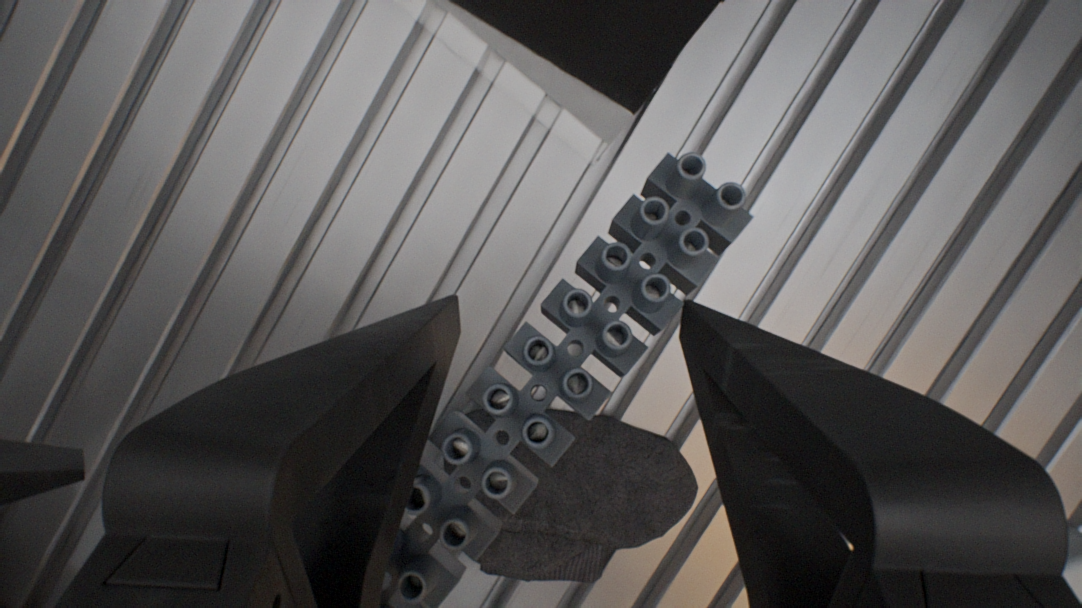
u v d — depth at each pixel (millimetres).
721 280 323
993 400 333
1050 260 325
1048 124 317
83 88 307
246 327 322
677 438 340
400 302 322
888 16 309
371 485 113
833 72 313
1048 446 345
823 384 94
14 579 336
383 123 323
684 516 338
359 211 316
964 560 69
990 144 317
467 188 316
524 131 313
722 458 119
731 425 120
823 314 338
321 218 328
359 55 307
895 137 316
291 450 76
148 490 73
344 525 108
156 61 318
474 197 316
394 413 124
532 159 315
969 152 318
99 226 315
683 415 344
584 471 322
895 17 309
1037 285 326
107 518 74
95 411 326
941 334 328
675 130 314
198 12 304
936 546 68
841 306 331
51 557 340
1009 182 320
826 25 309
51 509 332
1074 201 323
